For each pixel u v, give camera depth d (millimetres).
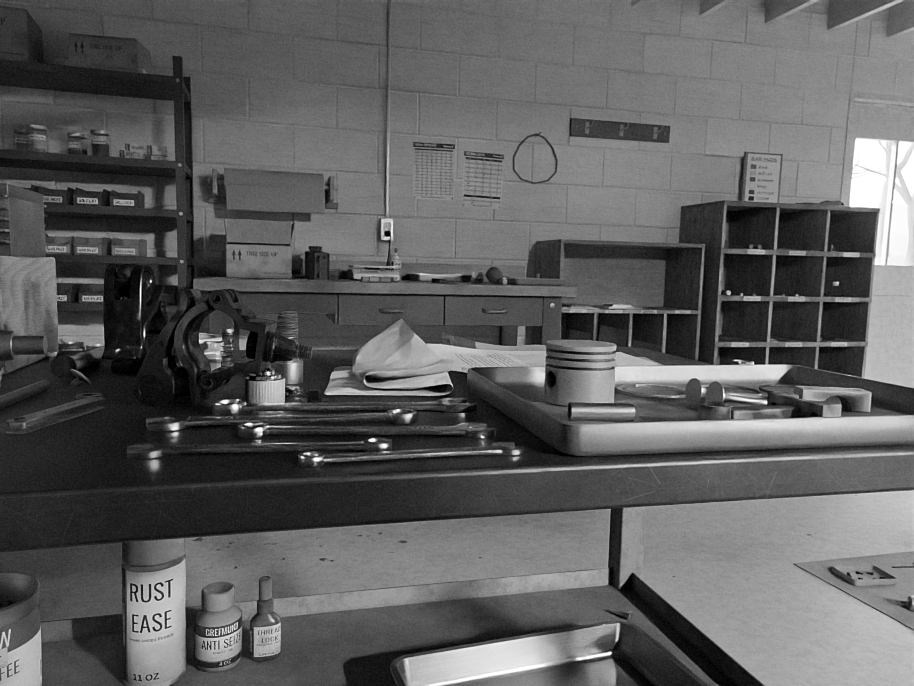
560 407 583
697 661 891
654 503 440
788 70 4037
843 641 1914
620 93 3799
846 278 4017
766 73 4005
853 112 4280
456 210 3644
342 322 2920
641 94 3830
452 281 3451
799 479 465
